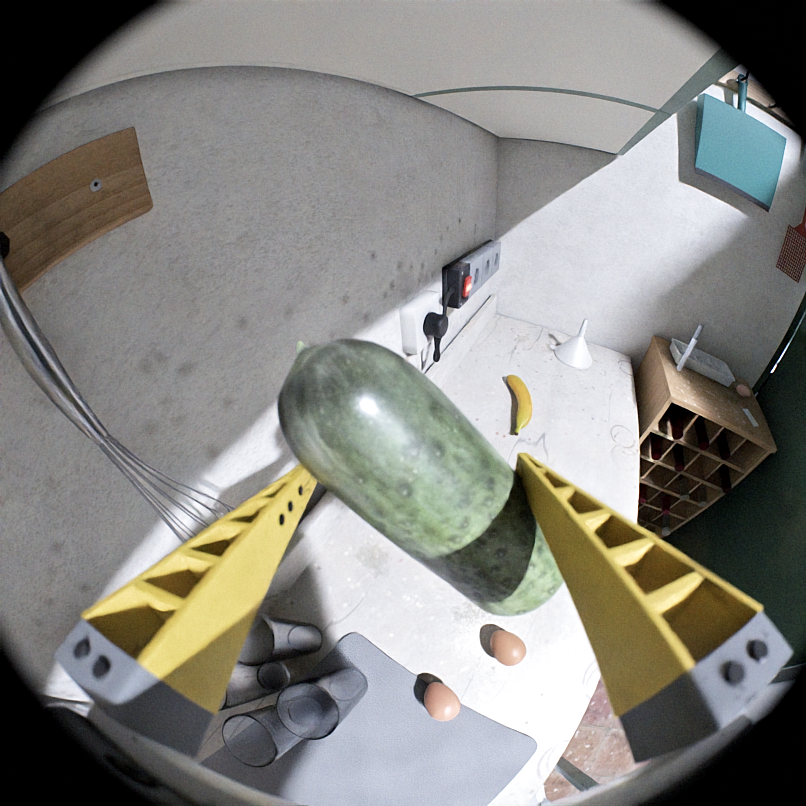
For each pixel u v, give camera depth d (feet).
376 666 0.863
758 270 0.934
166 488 0.588
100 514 0.398
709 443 1.426
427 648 0.927
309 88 0.449
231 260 0.575
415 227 1.225
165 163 0.304
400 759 0.527
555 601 1.004
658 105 0.294
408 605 1.078
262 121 0.424
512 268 2.487
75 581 0.295
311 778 0.414
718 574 1.230
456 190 1.418
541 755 0.460
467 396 2.013
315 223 0.752
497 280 2.665
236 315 0.656
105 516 0.412
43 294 0.195
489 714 0.669
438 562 0.267
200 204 0.431
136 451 0.489
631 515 1.231
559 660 0.795
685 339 1.812
